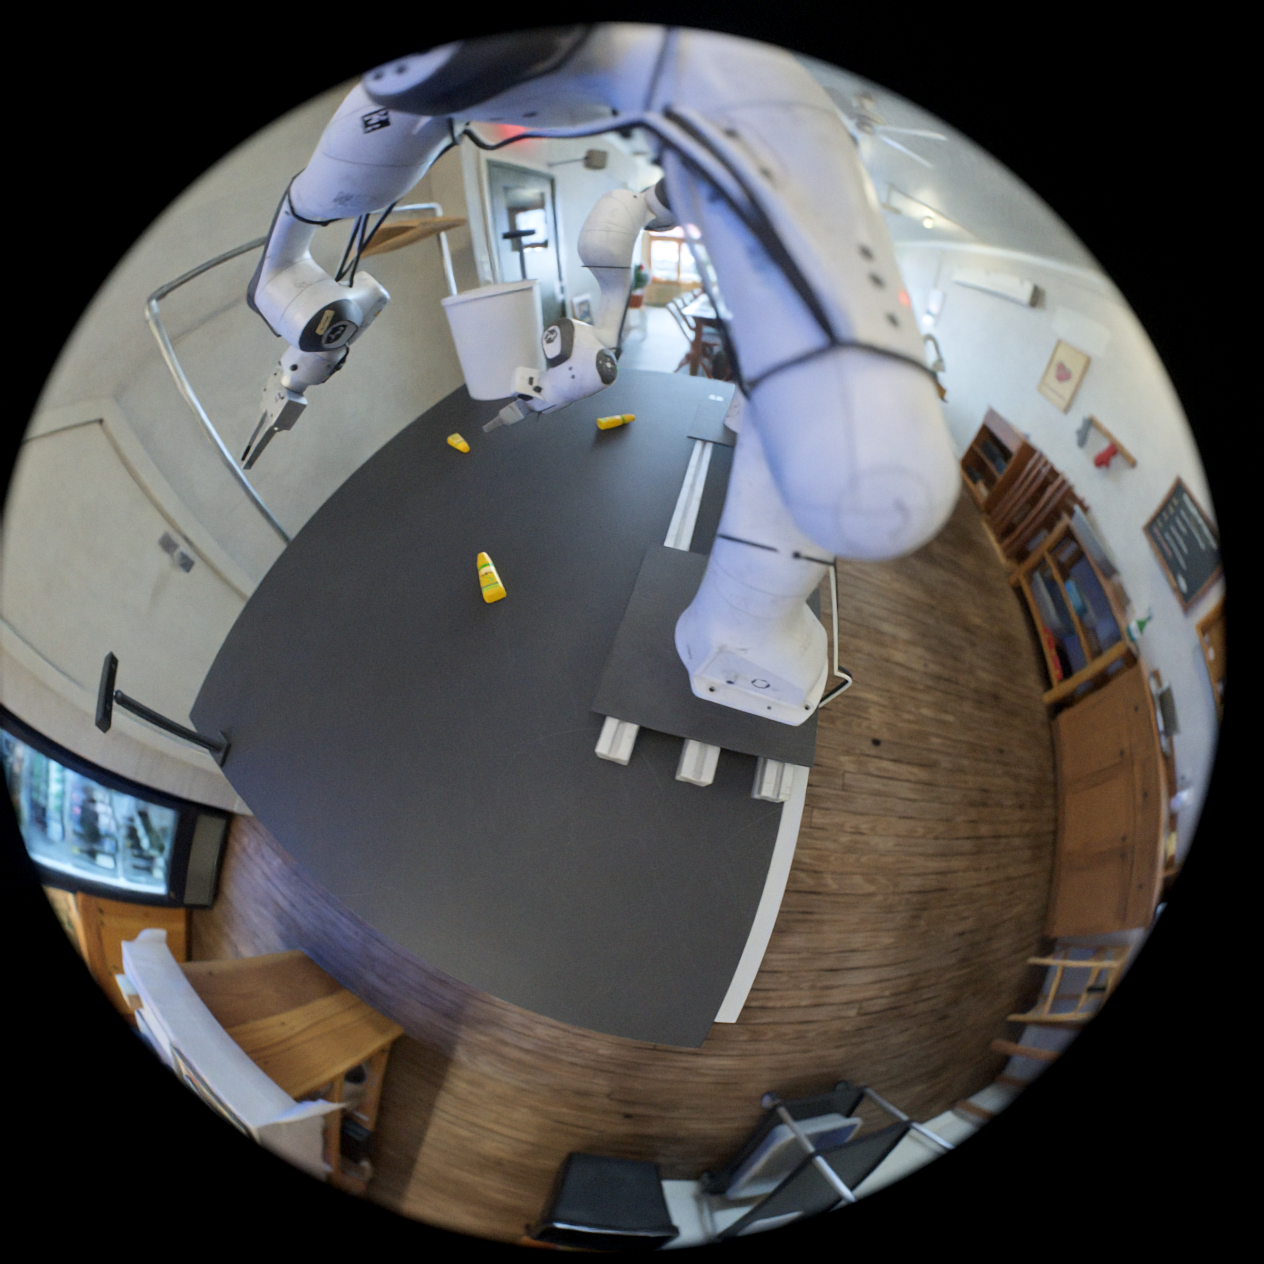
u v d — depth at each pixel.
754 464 0.249
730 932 0.315
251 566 0.961
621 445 0.797
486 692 0.486
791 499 0.144
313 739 0.442
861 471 0.107
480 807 0.405
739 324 0.125
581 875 0.363
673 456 0.768
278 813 0.372
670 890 0.350
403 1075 0.454
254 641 0.545
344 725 0.457
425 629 0.542
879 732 1.200
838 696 1.296
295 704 0.473
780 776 0.382
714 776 0.420
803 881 0.945
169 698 0.609
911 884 0.847
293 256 0.113
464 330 0.772
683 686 0.435
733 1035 0.643
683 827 0.389
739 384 0.181
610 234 0.335
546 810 0.405
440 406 1.035
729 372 2.871
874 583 1.596
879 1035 0.474
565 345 0.485
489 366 0.894
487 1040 0.643
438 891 0.344
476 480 0.746
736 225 0.076
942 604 1.523
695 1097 0.475
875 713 1.243
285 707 0.469
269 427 0.300
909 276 2.369
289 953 0.637
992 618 1.464
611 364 0.513
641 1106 0.464
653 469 0.739
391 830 0.382
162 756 0.548
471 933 0.318
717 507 0.670
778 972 0.770
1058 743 0.923
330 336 0.230
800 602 0.299
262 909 0.768
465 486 0.737
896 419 0.089
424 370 1.503
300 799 0.390
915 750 1.138
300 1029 0.301
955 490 0.100
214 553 0.754
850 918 0.835
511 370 0.927
